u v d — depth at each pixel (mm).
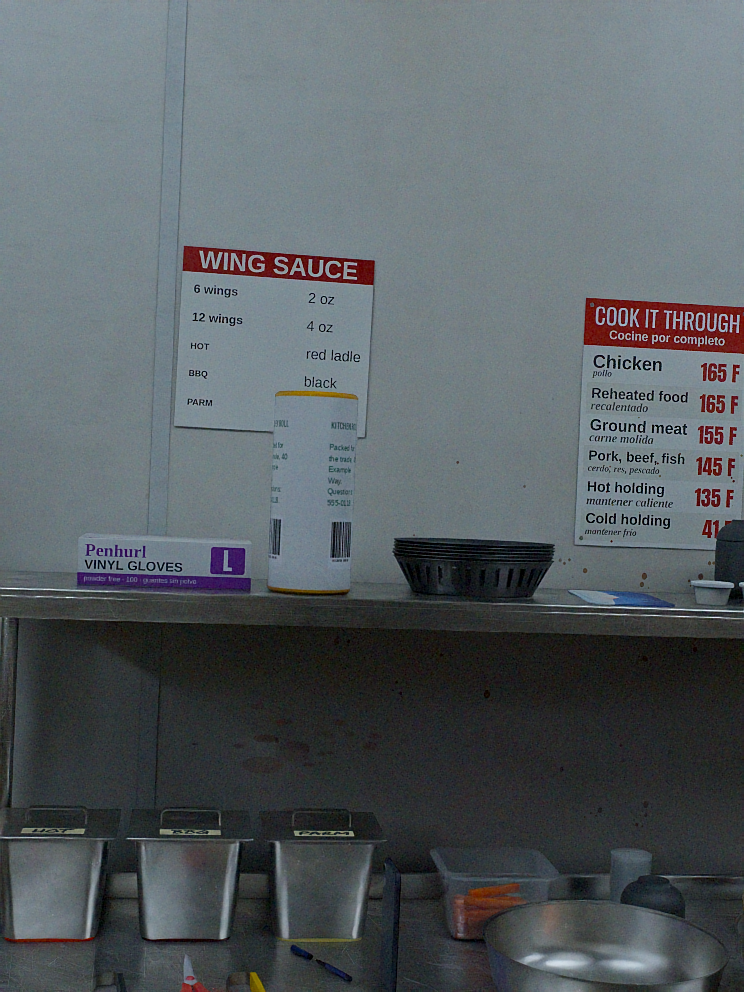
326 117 2136
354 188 2144
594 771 2216
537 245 2183
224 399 2123
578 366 2196
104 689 2113
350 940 1941
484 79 2166
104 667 2113
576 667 2208
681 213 2212
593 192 2193
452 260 2166
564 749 2209
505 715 2195
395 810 2176
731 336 2225
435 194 2160
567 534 2201
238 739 2141
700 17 2208
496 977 1639
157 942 1905
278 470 1881
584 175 2190
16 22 2073
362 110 2142
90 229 2094
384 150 2148
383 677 2168
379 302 2153
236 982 1759
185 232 2112
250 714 2143
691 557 2228
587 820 2216
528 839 2205
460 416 2174
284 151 2129
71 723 2108
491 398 2179
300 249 2135
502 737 2195
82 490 2102
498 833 2198
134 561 1885
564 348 2193
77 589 1802
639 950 1791
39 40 2078
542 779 2205
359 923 1942
